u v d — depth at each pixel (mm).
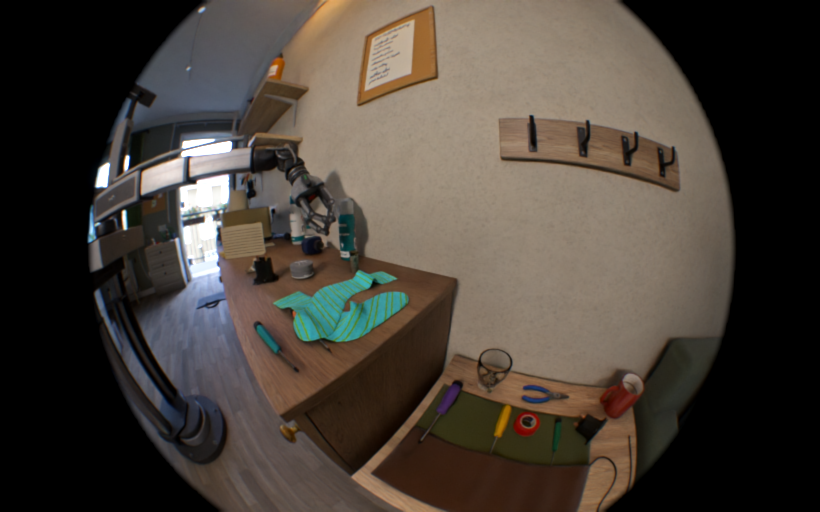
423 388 433
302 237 797
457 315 500
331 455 174
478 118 363
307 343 222
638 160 172
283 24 630
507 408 293
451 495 131
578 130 238
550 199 323
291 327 249
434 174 456
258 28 523
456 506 107
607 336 275
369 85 489
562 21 135
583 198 282
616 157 205
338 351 216
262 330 209
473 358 497
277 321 257
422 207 494
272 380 149
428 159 455
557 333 353
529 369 404
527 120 294
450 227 463
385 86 460
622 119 174
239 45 595
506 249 398
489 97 334
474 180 406
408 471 185
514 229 380
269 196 1155
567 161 273
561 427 213
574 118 246
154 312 766
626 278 242
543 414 264
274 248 714
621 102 158
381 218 579
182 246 1598
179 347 650
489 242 417
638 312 221
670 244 154
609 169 227
